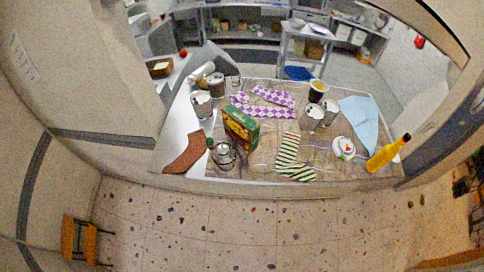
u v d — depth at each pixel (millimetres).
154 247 1078
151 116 536
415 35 1432
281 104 666
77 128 610
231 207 1343
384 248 982
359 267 929
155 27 1678
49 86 327
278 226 1244
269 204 1359
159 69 890
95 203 1219
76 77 324
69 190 890
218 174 507
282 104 664
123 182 1408
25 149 407
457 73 181
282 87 750
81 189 1063
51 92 358
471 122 317
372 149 534
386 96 2311
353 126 622
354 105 693
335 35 2556
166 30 1980
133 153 785
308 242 1146
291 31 1429
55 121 564
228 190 1212
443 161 730
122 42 317
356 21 2247
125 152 790
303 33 1427
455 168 1324
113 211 1211
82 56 268
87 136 665
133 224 1173
